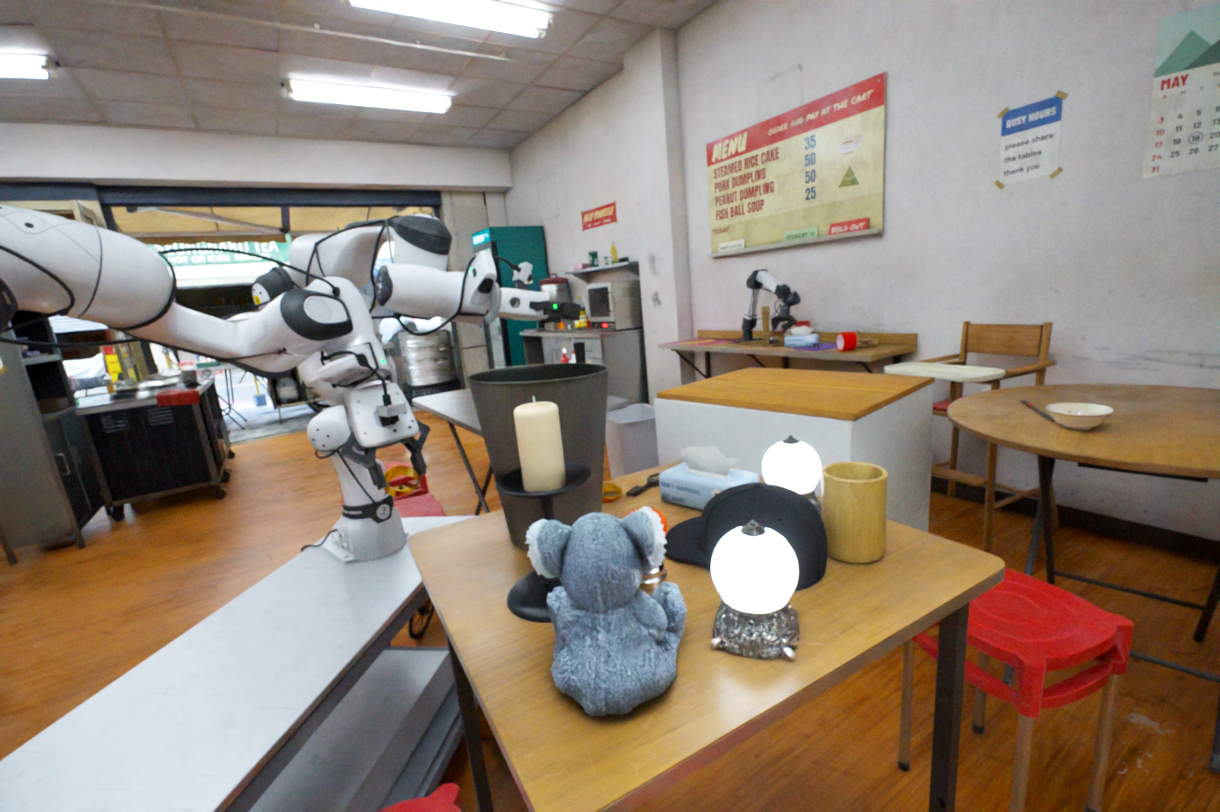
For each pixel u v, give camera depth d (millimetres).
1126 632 1027
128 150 4584
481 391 883
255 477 4308
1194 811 1132
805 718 1471
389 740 1195
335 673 927
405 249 957
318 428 1212
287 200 5485
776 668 600
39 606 2498
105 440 3438
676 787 1302
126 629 2232
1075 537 2275
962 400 1686
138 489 3563
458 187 6198
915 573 760
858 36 2722
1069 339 2249
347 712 1292
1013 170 2292
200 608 2345
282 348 829
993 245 2411
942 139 2497
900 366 2389
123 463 3502
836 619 675
